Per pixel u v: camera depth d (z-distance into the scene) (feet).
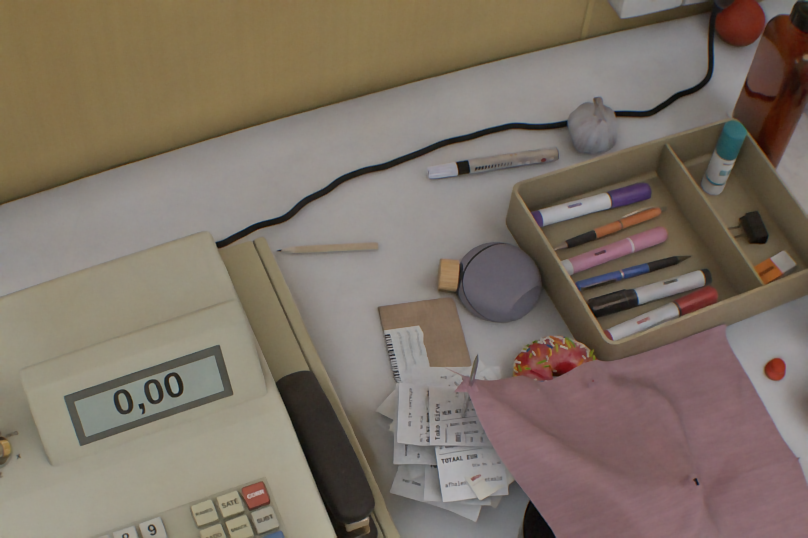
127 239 4.043
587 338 3.771
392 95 4.339
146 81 3.888
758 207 4.126
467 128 4.274
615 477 3.256
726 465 3.679
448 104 4.324
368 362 3.839
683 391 3.800
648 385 3.726
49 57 3.629
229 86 4.059
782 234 4.063
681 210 4.110
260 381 2.961
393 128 4.268
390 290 3.959
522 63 4.425
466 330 3.895
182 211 4.096
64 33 3.567
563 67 4.422
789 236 4.031
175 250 3.167
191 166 4.183
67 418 2.855
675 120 4.317
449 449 3.457
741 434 3.734
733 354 3.864
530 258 3.916
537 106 4.329
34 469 2.884
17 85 3.678
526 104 4.332
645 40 4.503
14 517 2.835
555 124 4.263
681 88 4.392
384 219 4.087
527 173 4.186
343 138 4.244
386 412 3.646
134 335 2.875
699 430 3.738
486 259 3.892
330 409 3.183
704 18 4.575
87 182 4.152
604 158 3.980
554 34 4.427
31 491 2.858
